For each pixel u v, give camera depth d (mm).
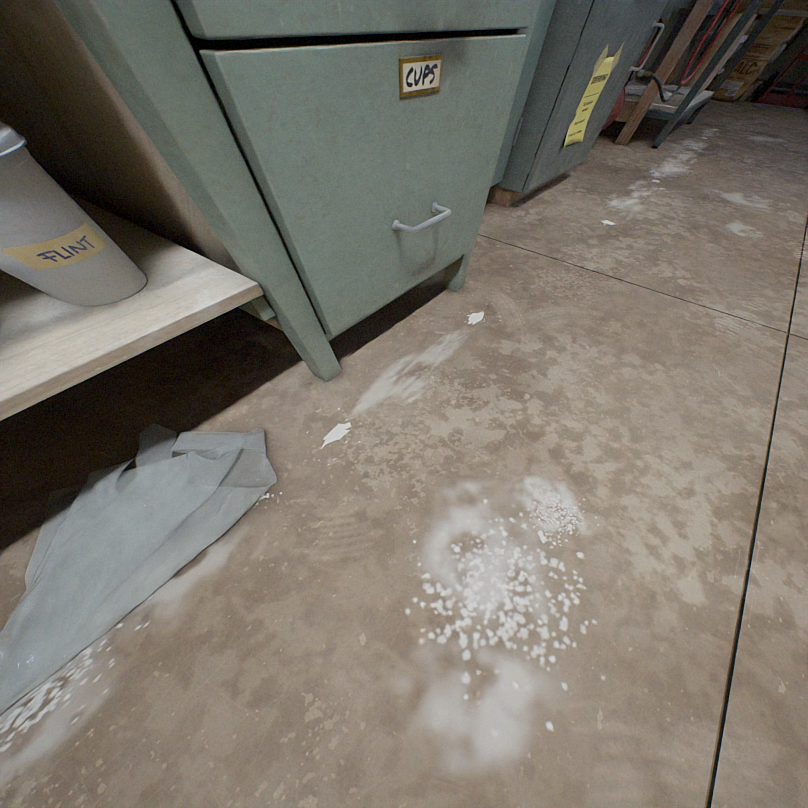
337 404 555
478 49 310
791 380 638
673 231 1035
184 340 635
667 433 547
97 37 159
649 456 517
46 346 263
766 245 1002
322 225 311
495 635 365
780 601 398
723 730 325
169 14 161
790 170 1490
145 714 314
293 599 378
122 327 280
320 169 269
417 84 283
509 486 476
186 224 347
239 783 290
